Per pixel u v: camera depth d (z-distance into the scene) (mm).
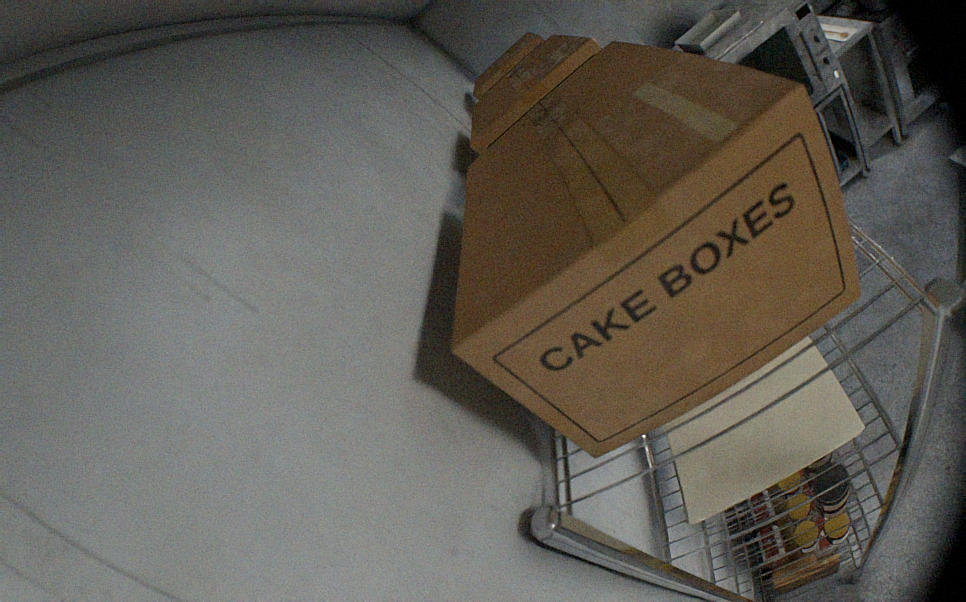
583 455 511
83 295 199
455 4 1940
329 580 216
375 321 376
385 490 283
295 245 358
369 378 334
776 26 1105
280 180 392
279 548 209
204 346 247
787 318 230
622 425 330
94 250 217
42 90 224
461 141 952
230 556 187
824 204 168
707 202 193
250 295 295
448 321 458
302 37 694
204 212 303
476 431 388
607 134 291
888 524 333
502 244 333
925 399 163
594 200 254
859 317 1273
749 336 248
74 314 190
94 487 156
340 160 496
